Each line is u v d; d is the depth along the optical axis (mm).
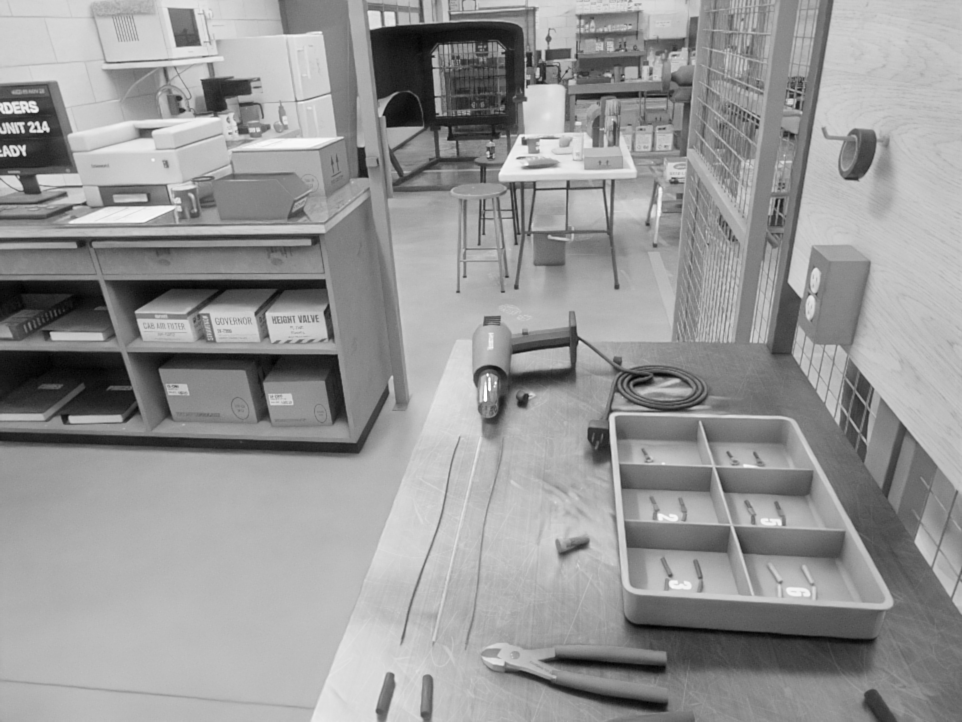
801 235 1118
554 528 846
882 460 934
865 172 813
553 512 873
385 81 7015
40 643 1877
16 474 2639
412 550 823
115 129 2530
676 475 885
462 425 1077
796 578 747
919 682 628
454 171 7866
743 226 1433
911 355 749
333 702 640
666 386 1158
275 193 2142
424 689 637
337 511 2333
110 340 2565
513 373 1230
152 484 2533
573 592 749
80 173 2438
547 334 1241
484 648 687
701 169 2005
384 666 674
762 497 875
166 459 2682
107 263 2352
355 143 6412
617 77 6854
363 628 718
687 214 2418
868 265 857
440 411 1120
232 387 2615
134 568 2128
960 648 659
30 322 2645
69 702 1702
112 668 1789
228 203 2185
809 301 929
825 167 1015
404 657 682
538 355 1292
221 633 1876
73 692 1728
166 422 2725
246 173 2270
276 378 2585
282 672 1750
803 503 860
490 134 8571
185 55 3710
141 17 3533
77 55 3465
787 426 956
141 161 2387
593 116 4666
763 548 778
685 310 2396
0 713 1683
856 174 818
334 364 2686
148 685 1735
